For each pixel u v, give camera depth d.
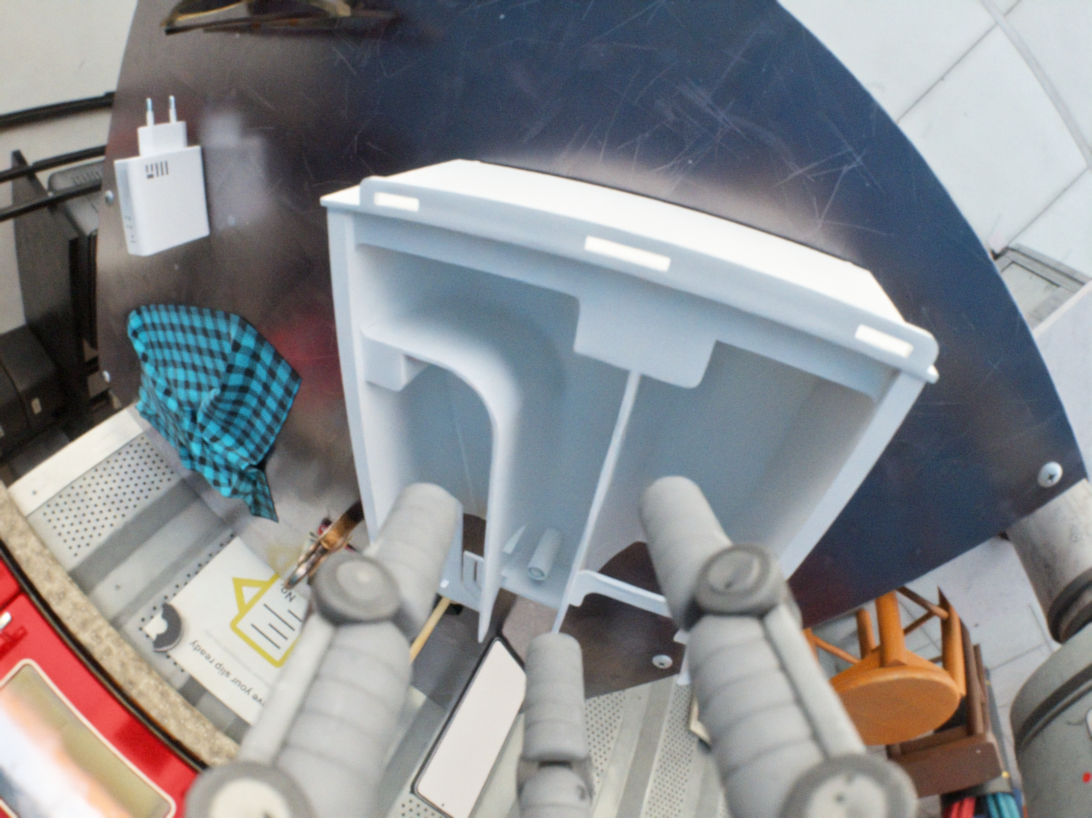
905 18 0.535
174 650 0.440
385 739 0.057
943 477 0.212
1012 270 0.580
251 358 0.349
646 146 0.191
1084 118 0.461
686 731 0.812
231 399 0.369
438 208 0.133
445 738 0.335
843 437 0.140
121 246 0.355
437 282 0.207
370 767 0.052
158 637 0.428
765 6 0.144
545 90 0.192
